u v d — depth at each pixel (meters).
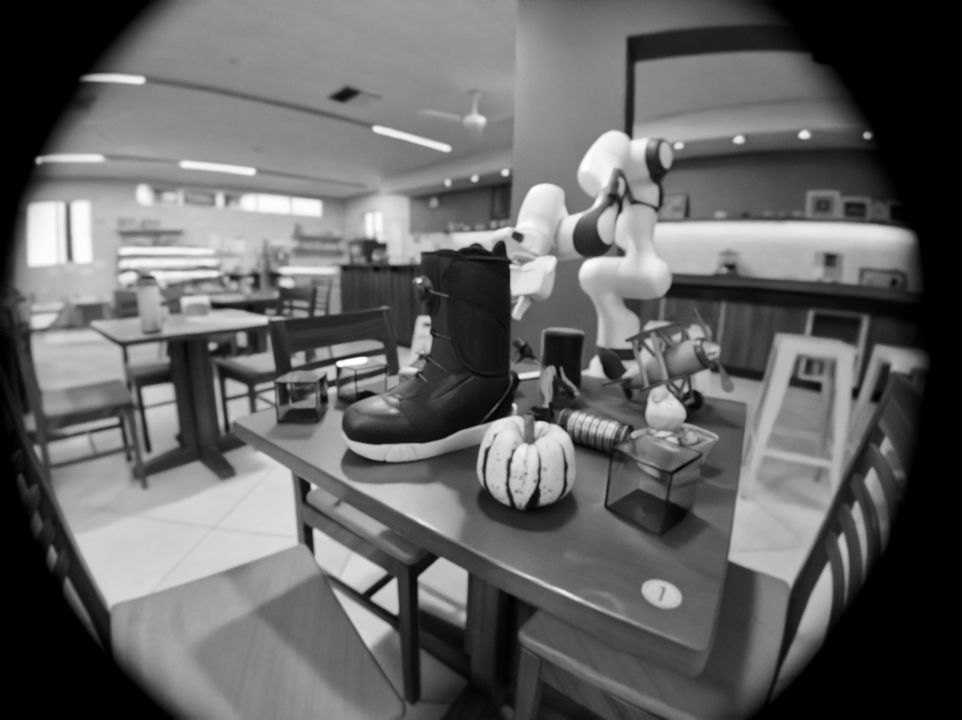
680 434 0.576
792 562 1.355
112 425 1.928
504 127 4.837
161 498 1.708
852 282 3.625
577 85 1.998
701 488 0.522
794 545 1.451
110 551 1.320
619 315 1.118
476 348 0.622
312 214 9.788
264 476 1.975
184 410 2.006
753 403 3.242
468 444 0.643
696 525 0.442
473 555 0.406
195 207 7.881
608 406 0.852
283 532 1.553
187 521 1.565
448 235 7.676
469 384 0.632
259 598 0.668
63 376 3.498
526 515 0.466
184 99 3.708
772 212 3.975
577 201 2.103
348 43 2.892
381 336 1.278
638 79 3.343
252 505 1.721
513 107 4.190
